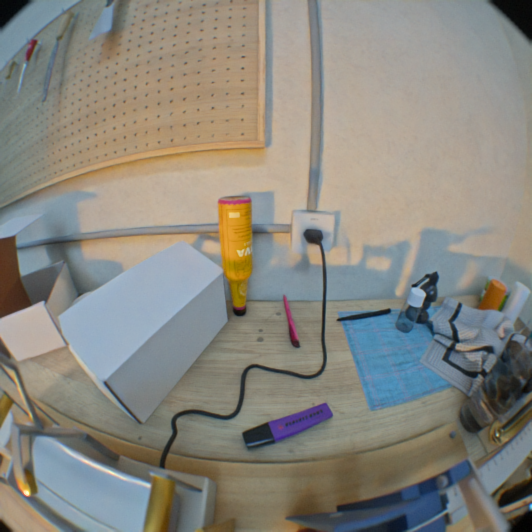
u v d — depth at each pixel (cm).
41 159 29.5
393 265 45.5
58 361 27.9
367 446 19.7
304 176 36.9
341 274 46.9
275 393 28.2
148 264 30.0
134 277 27.3
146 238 43.0
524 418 8.8
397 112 28.9
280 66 26.4
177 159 35.2
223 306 39.0
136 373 21.0
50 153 29.4
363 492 13.4
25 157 28.0
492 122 23.6
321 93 28.0
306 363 32.9
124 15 14.7
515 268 38.8
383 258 44.7
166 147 32.3
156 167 35.8
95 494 7.2
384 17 16.6
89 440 10.2
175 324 26.9
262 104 28.6
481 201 35.3
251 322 41.7
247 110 29.5
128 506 7.4
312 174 35.0
